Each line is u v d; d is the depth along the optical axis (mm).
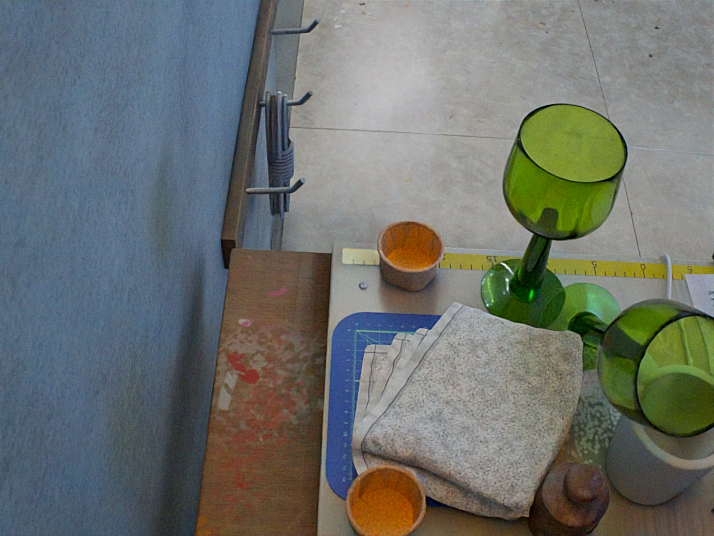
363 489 653
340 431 696
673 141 2081
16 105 343
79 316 452
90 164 459
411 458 644
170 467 729
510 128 2079
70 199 427
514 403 680
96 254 481
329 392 717
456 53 2243
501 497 622
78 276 448
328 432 696
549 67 2226
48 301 400
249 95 1130
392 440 650
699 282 800
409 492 650
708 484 675
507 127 2081
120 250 535
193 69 751
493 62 2227
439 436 658
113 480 533
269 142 1199
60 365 422
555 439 654
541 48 2273
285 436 734
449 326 732
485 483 628
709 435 635
